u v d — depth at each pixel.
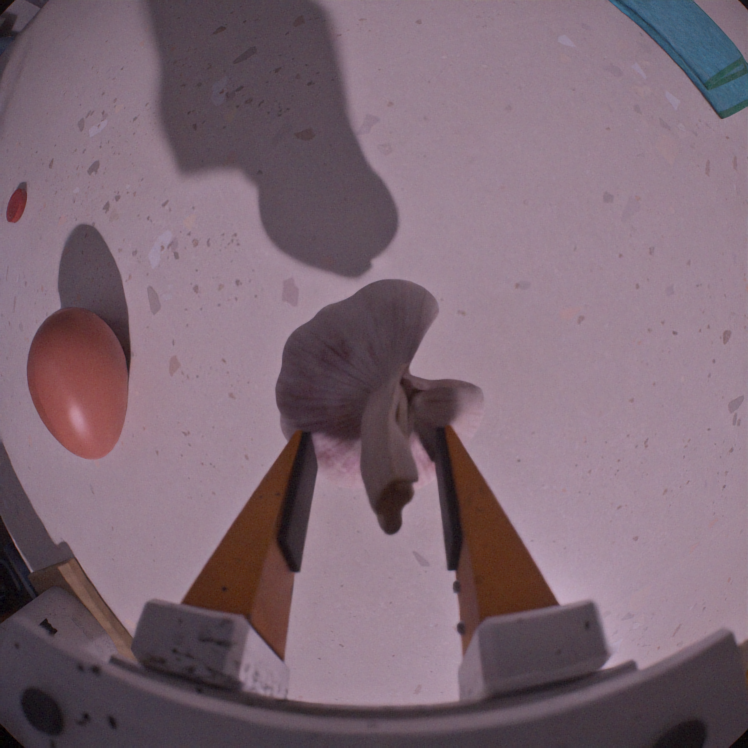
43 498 0.216
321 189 0.163
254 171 0.166
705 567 0.157
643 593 0.165
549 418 0.162
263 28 0.155
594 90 0.139
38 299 0.194
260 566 0.057
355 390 0.091
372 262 0.164
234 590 0.052
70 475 0.205
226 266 0.173
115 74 0.169
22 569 1.356
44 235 0.188
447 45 0.146
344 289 0.167
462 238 0.158
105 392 0.151
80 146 0.178
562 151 0.147
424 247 0.161
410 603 0.182
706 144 0.131
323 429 0.093
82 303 0.188
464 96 0.149
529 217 0.153
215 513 0.189
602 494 0.163
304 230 0.166
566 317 0.156
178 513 0.193
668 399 0.153
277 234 0.168
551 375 0.160
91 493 0.204
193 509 0.191
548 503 0.167
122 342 0.186
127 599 0.214
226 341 0.177
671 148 0.136
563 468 0.164
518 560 0.055
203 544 0.194
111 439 0.161
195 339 0.179
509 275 0.158
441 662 0.185
